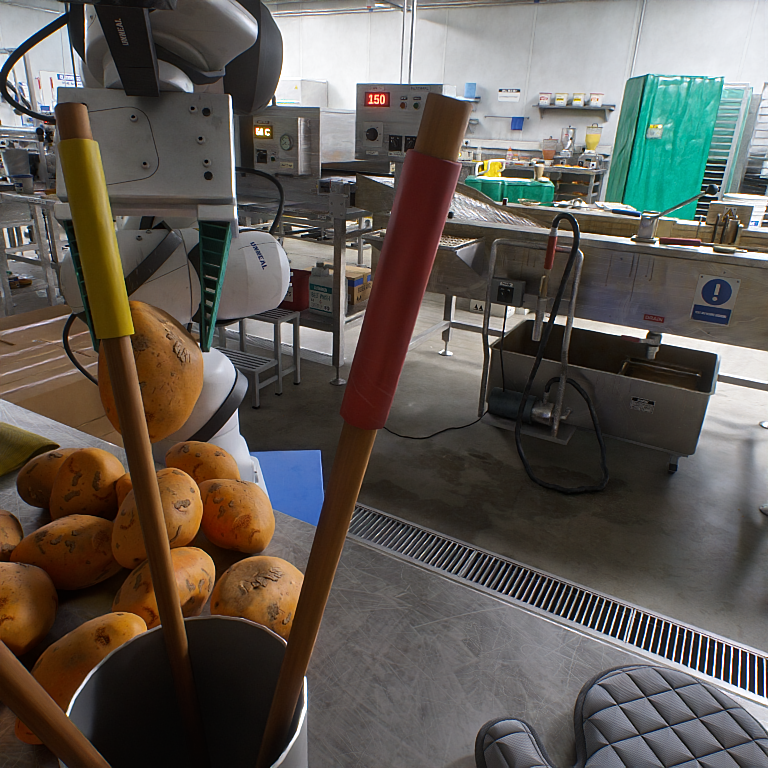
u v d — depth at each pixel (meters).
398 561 0.591
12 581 0.464
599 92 7.618
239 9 0.425
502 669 0.478
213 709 0.340
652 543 2.106
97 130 0.431
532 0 7.667
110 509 0.588
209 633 0.319
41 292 4.701
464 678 0.468
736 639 1.715
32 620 0.451
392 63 8.810
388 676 0.467
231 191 0.442
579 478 2.484
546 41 7.733
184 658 0.305
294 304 3.347
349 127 3.058
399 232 0.171
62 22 0.543
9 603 0.447
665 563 2.009
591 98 7.504
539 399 2.703
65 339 0.812
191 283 0.678
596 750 0.392
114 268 0.270
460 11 8.130
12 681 0.206
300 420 2.864
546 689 0.462
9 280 3.804
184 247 0.678
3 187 3.595
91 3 0.349
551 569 1.958
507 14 7.859
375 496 2.302
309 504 0.880
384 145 2.572
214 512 0.570
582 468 2.560
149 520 0.290
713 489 2.449
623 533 2.152
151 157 0.435
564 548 2.060
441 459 2.581
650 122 5.216
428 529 2.125
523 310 4.661
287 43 9.541
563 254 2.366
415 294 0.179
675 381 2.814
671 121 5.214
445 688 0.459
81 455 0.573
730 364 3.833
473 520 2.187
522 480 2.452
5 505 0.649
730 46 6.834
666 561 2.019
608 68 7.488
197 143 0.443
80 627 0.409
